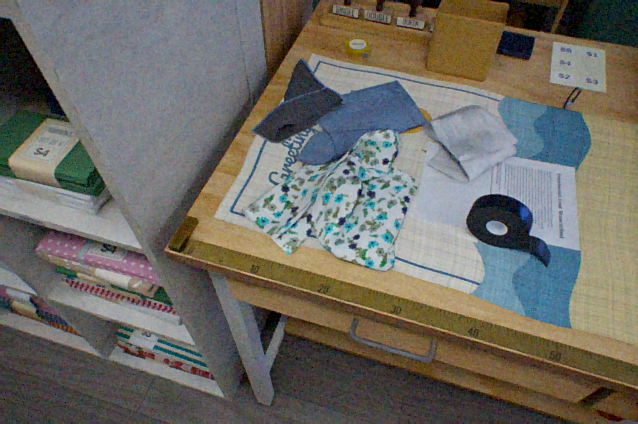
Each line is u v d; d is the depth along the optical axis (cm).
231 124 88.6
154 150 66.4
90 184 72.1
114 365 149.8
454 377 127.5
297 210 69.9
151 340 135.0
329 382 147.1
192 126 74.8
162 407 142.4
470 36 85.8
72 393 144.7
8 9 42.0
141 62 58.8
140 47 57.9
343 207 68.1
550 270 67.3
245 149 80.9
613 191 76.0
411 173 77.9
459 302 64.3
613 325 62.4
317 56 96.2
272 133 81.8
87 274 99.2
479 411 142.5
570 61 95.8
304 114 85.2
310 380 147.4
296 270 66.8
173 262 80.6
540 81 92.3
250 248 69.1
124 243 74.2
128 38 55.5
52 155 72.8
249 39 86.4
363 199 73.0
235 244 69.5
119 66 55.2
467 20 83.7
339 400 143.9
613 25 198.5
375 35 100.8
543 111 87.0
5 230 96.0
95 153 56.0
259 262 67.5
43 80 95.3
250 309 95.5
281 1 96.7
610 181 77.2
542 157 80.2
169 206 74.4
